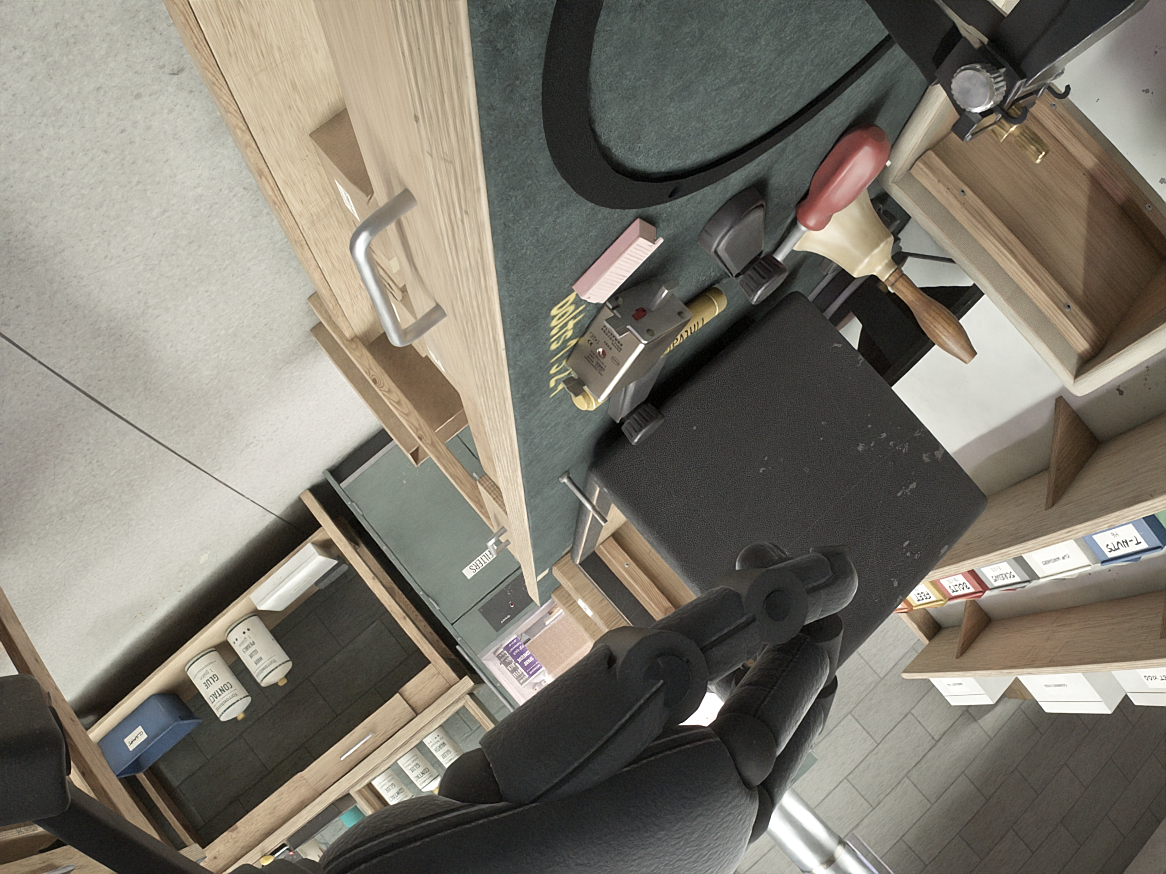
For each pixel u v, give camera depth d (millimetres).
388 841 162
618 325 418
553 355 438
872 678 3563
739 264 510
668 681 190
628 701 185
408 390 2110
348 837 166
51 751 102
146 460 1992
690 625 199
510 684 3241
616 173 300
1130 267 655
